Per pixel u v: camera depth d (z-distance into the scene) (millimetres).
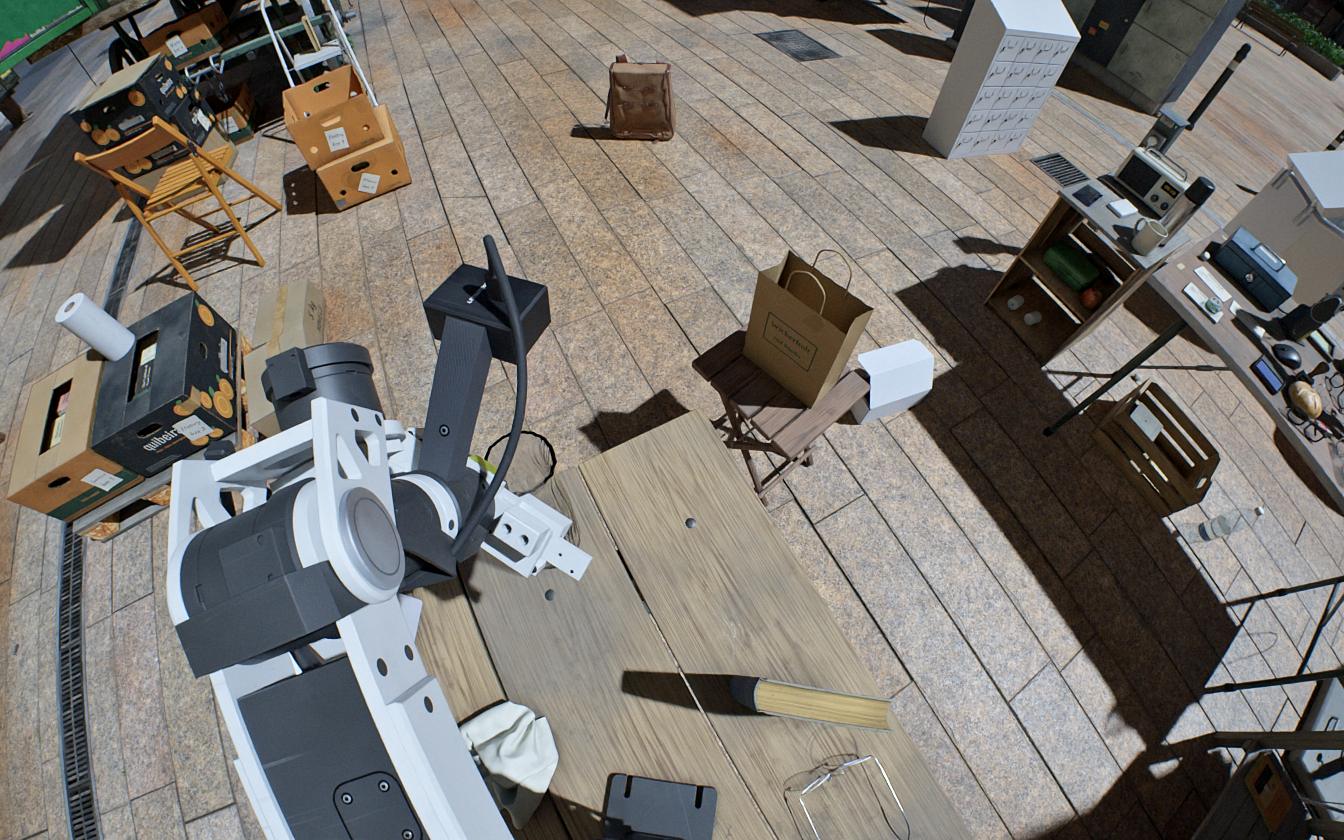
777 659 595
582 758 528
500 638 589
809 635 611
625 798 500
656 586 634
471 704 547
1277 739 918
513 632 594
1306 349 994
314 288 1728
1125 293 1535
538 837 479
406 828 129
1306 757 1014
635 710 559
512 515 311
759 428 1099
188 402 1166
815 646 604
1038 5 1907
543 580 629
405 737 135
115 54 1752
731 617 619
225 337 1461
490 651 581
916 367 1530
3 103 2961
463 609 603
